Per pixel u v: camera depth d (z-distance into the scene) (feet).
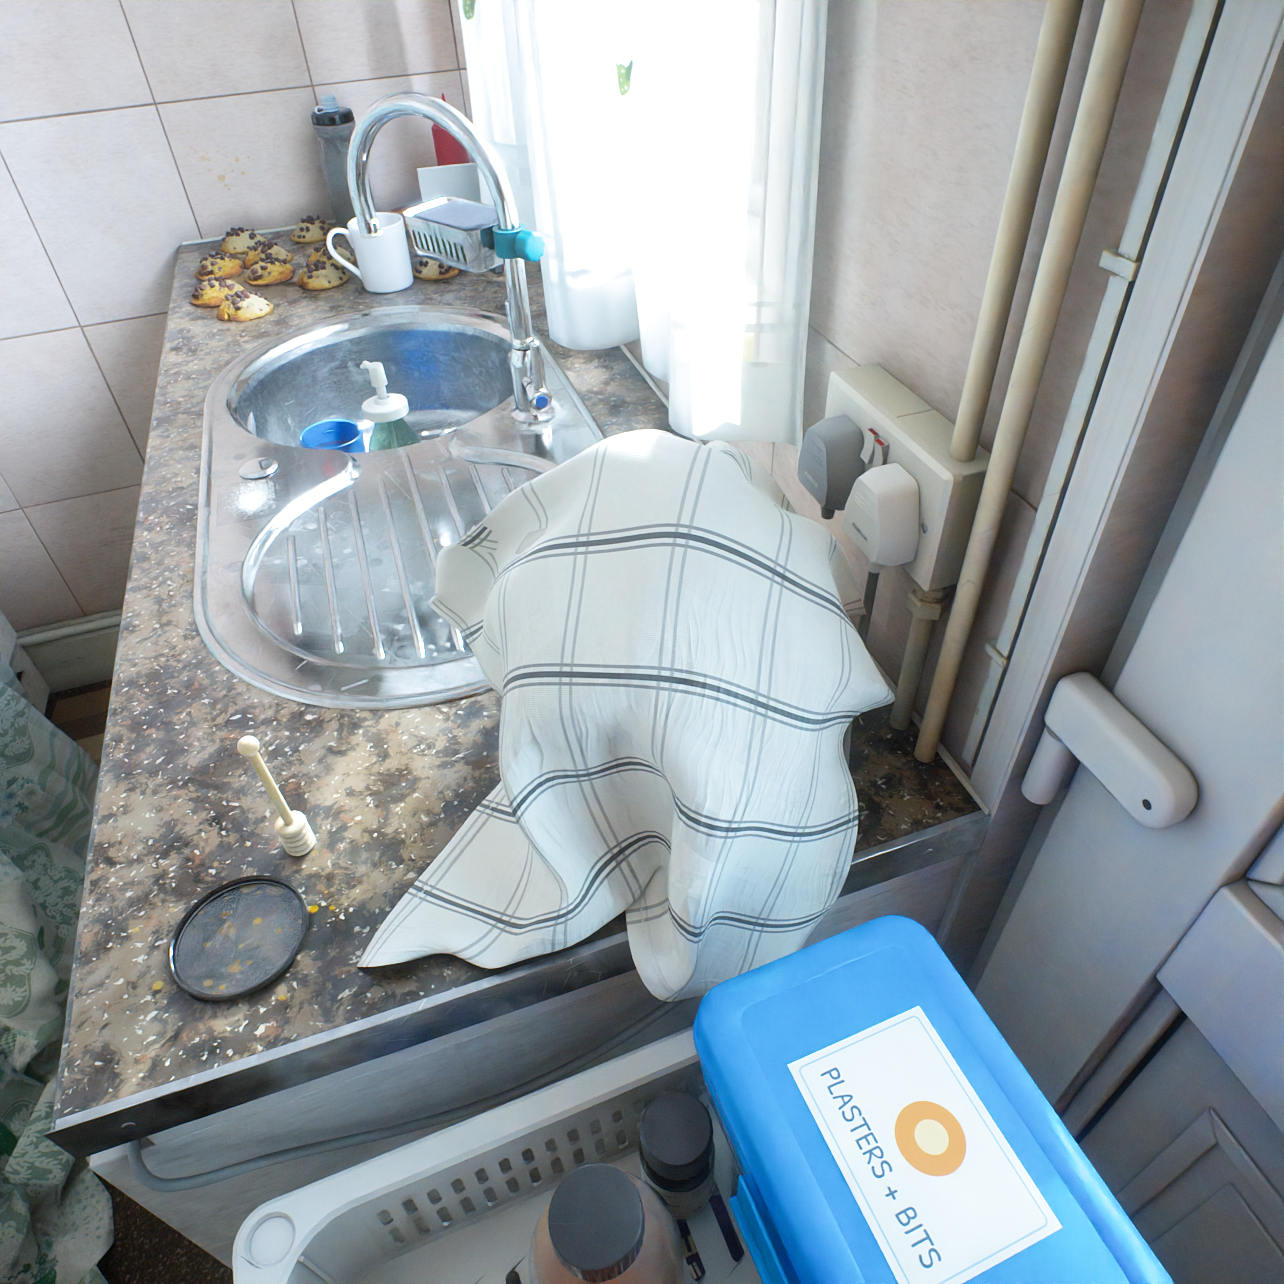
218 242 5.147
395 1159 1.695
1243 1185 1.727
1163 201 1.187
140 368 5.495
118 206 4.924
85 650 6.527
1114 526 1.456
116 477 5.867
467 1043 1.892
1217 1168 1.787
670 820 1.761
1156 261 1.222
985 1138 1.261
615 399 3.516
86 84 4.539
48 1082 4.355
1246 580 1.313
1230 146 1.079
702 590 1.538
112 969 1.779
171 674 2.422
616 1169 1.242
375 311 4.256
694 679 1.531
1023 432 1.517
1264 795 1.375
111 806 2.089
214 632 2.533
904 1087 1.318
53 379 5.365
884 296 1.904
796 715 1.596
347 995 1.725
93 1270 3.775
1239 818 1.433
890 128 1.737
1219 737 1.432
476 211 3.095
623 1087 1.785
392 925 1.819
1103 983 1.882
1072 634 1.618
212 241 5.166
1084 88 1.188
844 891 1.978
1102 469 1.414
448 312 4.217
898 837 1.954
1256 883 1.489
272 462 3.204
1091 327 1.384
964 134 1.544
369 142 3.012
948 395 1.778
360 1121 1.957
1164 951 1.678
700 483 1.550
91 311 5.206
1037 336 1.401
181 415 3.550
